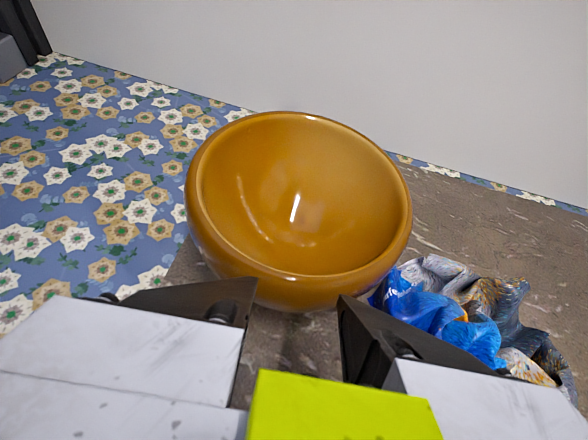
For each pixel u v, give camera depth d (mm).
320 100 372
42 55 395
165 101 388
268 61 350
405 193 227
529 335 267
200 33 343
